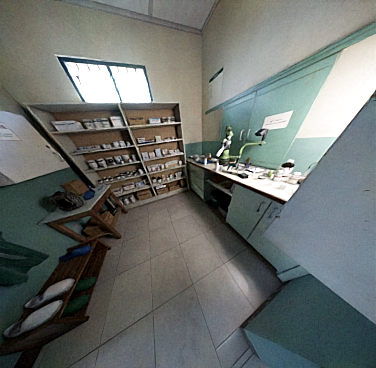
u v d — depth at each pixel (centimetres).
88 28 93.8
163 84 136.1
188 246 112.8
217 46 112.1
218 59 116.0
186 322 66.5
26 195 82.0
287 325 35.4
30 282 68.8
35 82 97.1
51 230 90.6
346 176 12.2
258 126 96.9
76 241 109.3
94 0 87.1
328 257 16.0
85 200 109.1
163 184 206.1
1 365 50.8
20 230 72.4
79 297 76.5
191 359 55.2
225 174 102.5
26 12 79.8
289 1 61.4
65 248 96.6
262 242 84.2
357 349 18.3
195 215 156.0
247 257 96.1
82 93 115.7
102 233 122.7
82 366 57.2
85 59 102.7
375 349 16.8
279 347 30.5
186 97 155.0
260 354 45.8
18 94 96.8
